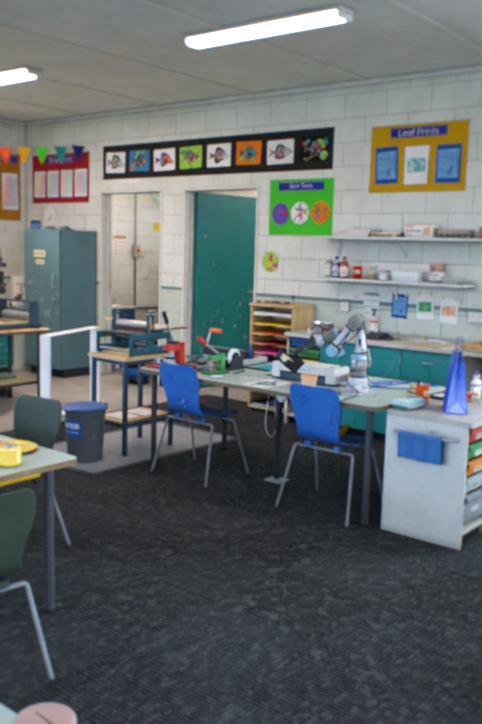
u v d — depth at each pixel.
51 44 5.814
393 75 6.495
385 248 6.717
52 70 6.688
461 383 4.143
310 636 3.098
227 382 4.802
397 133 6.548
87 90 7.513
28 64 6.489
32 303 7.259
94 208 8.970
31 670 2.793
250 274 8.875
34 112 8.871
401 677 2.818
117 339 5.941
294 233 7.285
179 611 3.278
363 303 6.900
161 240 8.355
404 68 6.246
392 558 3.914
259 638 3.070
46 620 3.166
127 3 4.776
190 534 4.161
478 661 2.945
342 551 3.986
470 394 4.480
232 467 5.458
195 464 5.506
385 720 2.556
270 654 2.952
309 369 4.843
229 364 5.258
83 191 9.055
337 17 4.712
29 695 2.639
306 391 4.367
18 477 2.951
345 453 4.394
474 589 3.579
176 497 4.769
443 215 6.365
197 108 7.880
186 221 8.139
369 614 3.301
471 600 3.464
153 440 5.338
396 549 4.035
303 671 2.839
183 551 3.926
